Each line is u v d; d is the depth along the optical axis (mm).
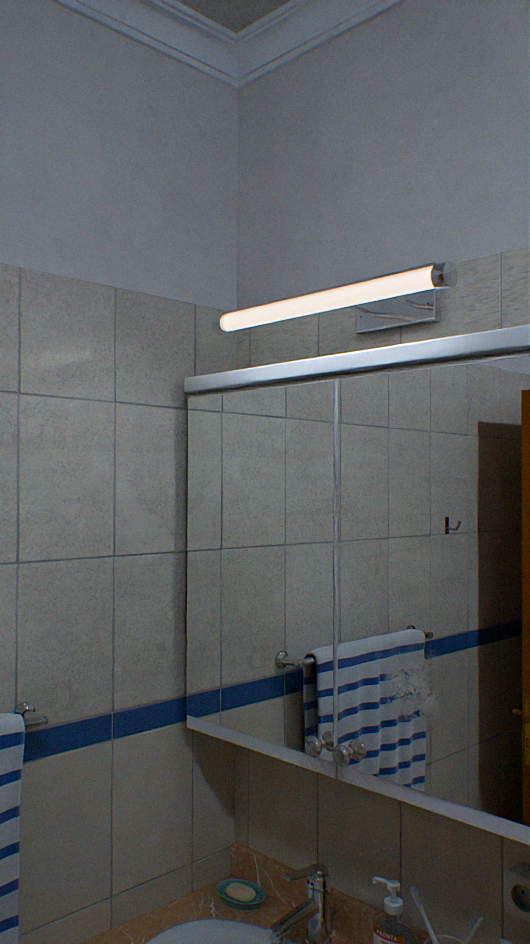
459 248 1396
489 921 1328
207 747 1725
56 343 1480
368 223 1542
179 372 1682
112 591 1560
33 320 1448
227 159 1794
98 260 1555
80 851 1505
